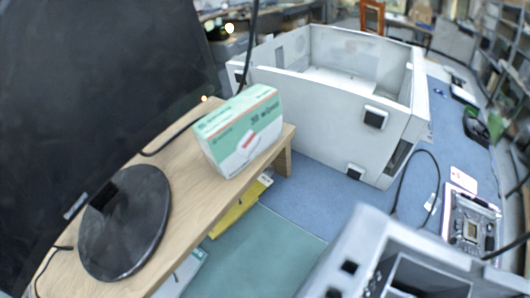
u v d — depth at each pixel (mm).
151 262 166
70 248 142
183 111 195
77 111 104
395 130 233
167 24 141
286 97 328
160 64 154
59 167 99
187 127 313
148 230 183
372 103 232
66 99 92
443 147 367
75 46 82
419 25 1603
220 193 223
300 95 306
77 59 89
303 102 312
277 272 259
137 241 173
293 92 310
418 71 278
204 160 262
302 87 291
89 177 128
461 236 208
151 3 118
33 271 60
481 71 1783
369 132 266
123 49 119
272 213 330
